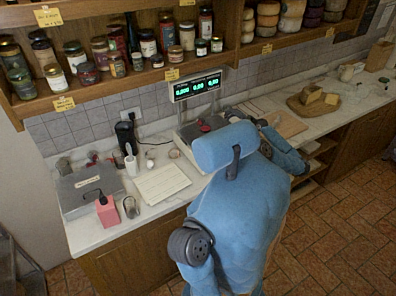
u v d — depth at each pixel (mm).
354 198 2415
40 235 1712
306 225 2205
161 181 1376
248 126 816
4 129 1234
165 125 1720
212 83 1495
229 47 1426
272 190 846
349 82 2231
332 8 1722
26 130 1289
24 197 1492
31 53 1111
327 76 2321
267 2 1489
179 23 1384
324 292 1807
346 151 2179
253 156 968
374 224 2209
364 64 2347
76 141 1458
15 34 1048
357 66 2295
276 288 1828
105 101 1416
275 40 1499
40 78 1177
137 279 1517
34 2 890
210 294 788
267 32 1538
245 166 921
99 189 1246
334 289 1823
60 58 1179
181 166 1481
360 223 2215
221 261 842
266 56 1874
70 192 1265
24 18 849
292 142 1633
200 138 776
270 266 1945
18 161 1356
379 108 2020
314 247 2056
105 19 1187
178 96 1419
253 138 809
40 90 1093
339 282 1856
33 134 1310
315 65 2253
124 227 1187
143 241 1326
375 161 2786
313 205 2360
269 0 1525
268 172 895
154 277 1617
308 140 1667
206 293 782
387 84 2162
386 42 2329
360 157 2483
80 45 1123
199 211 796
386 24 2480
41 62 1077
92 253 1162
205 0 1388
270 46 1502
